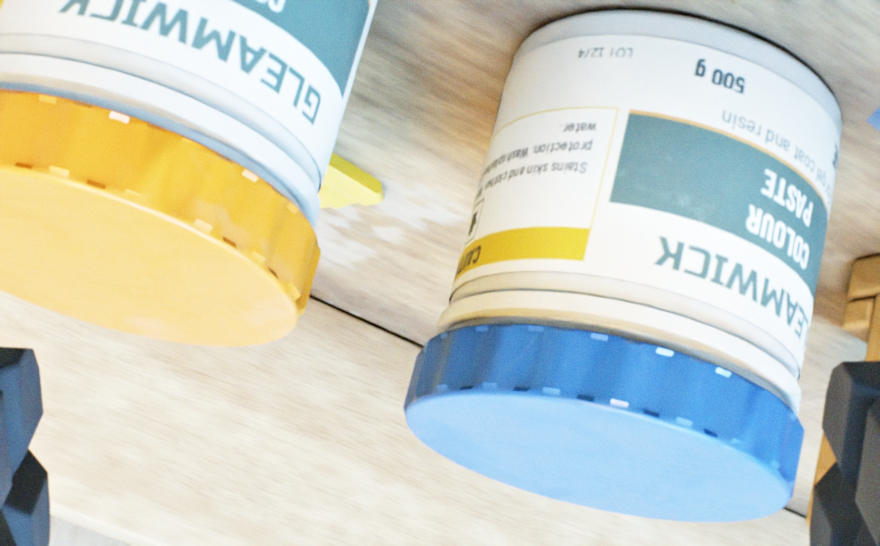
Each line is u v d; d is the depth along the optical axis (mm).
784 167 359
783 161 359
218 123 301
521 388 337
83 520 546
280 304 318
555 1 374
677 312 341
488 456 384
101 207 293
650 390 332
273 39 311
